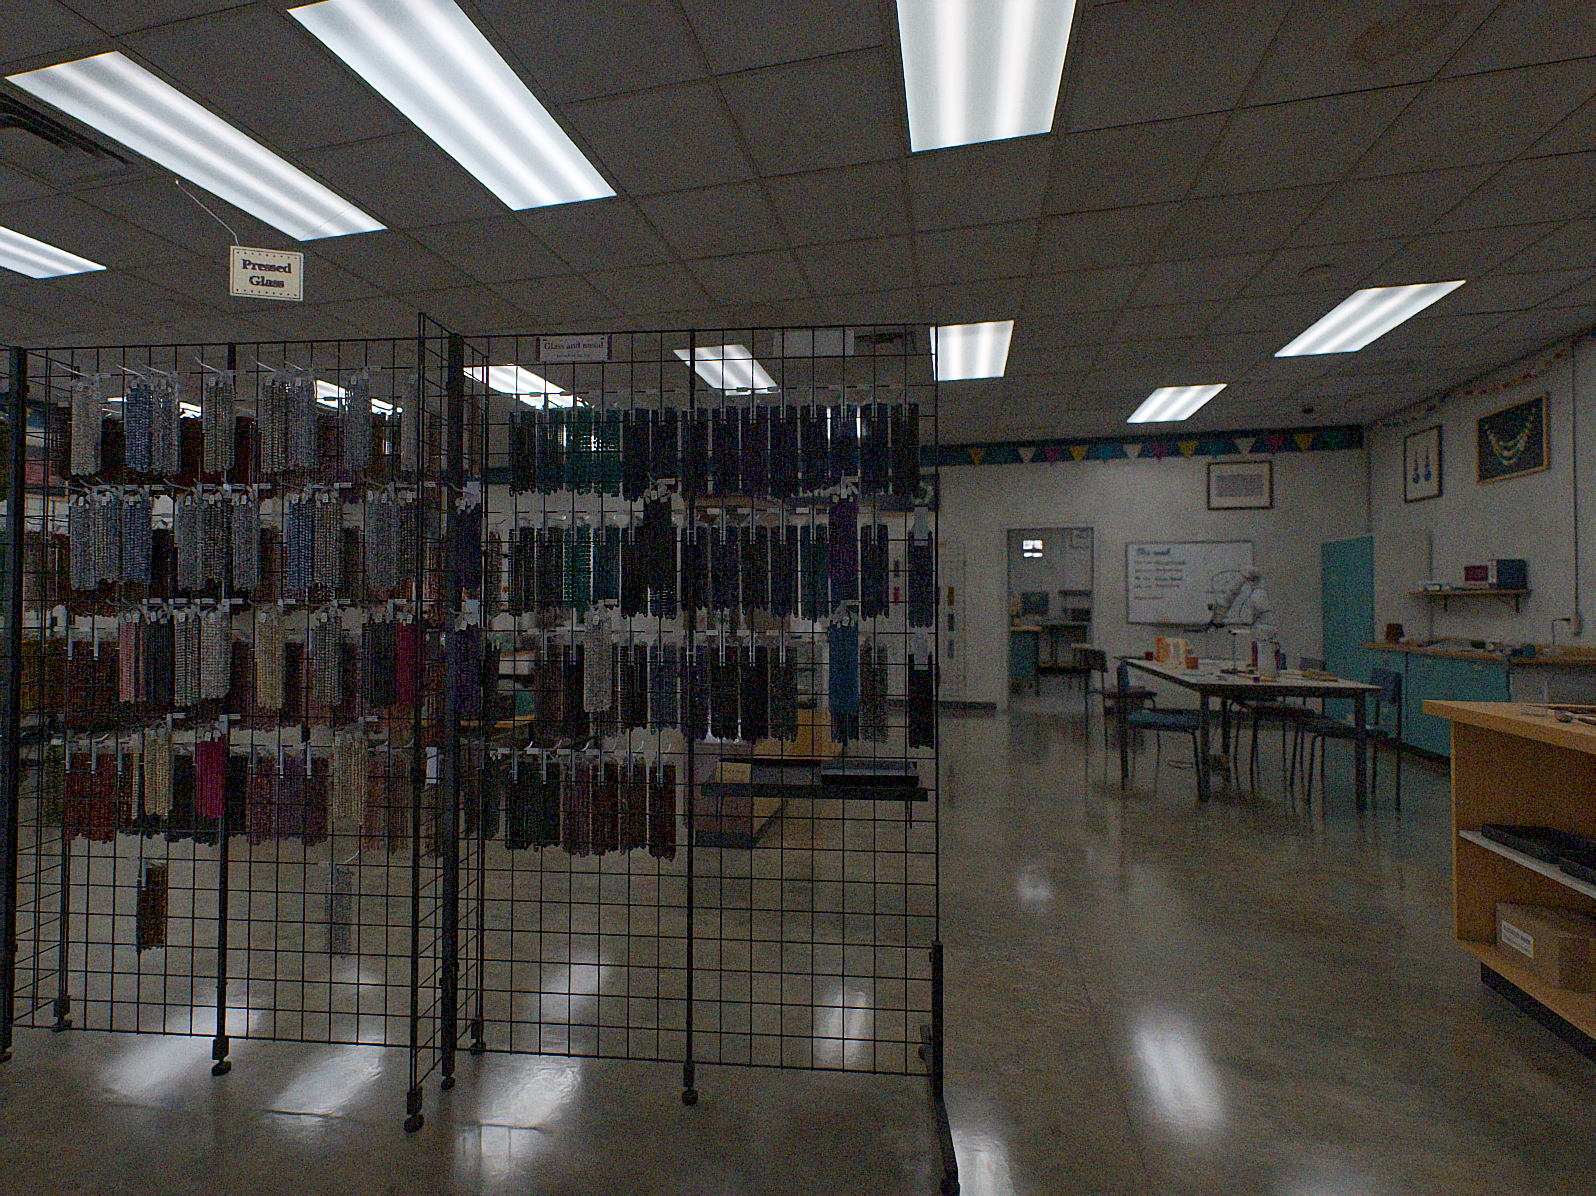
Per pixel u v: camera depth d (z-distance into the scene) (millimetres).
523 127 2743
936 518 1732
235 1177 1527
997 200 3223
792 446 1787
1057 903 2918
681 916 2789
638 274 3956
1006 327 4726
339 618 1824
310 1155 1587
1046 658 12390
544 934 2637
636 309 4432
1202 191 3152
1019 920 2761
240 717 1882
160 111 2663
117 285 4120
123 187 3138
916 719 1750
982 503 8131
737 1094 1784
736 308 4414
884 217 3367
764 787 1767
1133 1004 2187
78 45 2342
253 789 1887
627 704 1816
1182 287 4101
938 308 4409
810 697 5293
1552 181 3073
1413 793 4622
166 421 1873
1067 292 4176
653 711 1813
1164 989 2273
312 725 1873
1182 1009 2161
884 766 1965
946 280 4025
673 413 1812
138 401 1873
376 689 1810
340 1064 1898
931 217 3368
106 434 1944
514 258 3768
